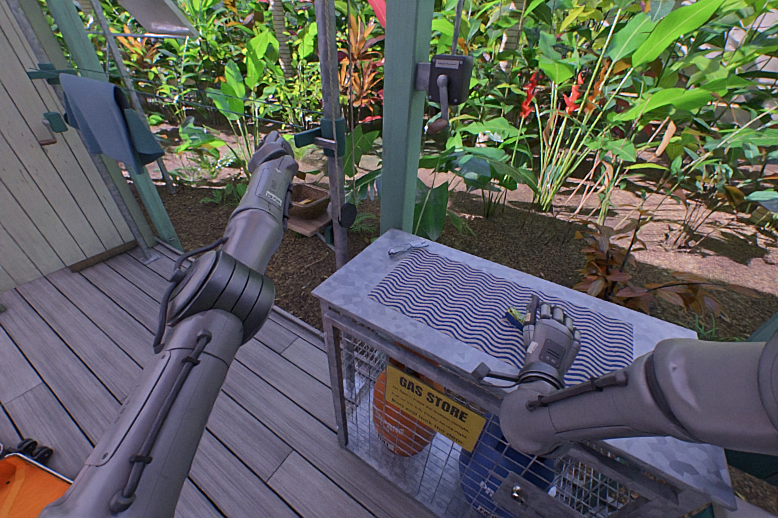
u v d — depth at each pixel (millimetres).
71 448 1251
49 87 1687
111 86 1122
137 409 242
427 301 742
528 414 390
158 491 224
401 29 735
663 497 477
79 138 1856
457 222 2426
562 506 641
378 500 1141
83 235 2032
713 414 196
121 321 1790
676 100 2659
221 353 292
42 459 1193
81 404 1396
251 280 335
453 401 661
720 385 196
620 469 506
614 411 268
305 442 1295
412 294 760
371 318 694
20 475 1146
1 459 1112
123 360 1583
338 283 787
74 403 1398
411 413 786
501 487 734
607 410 275
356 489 1167
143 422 236
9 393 1427
